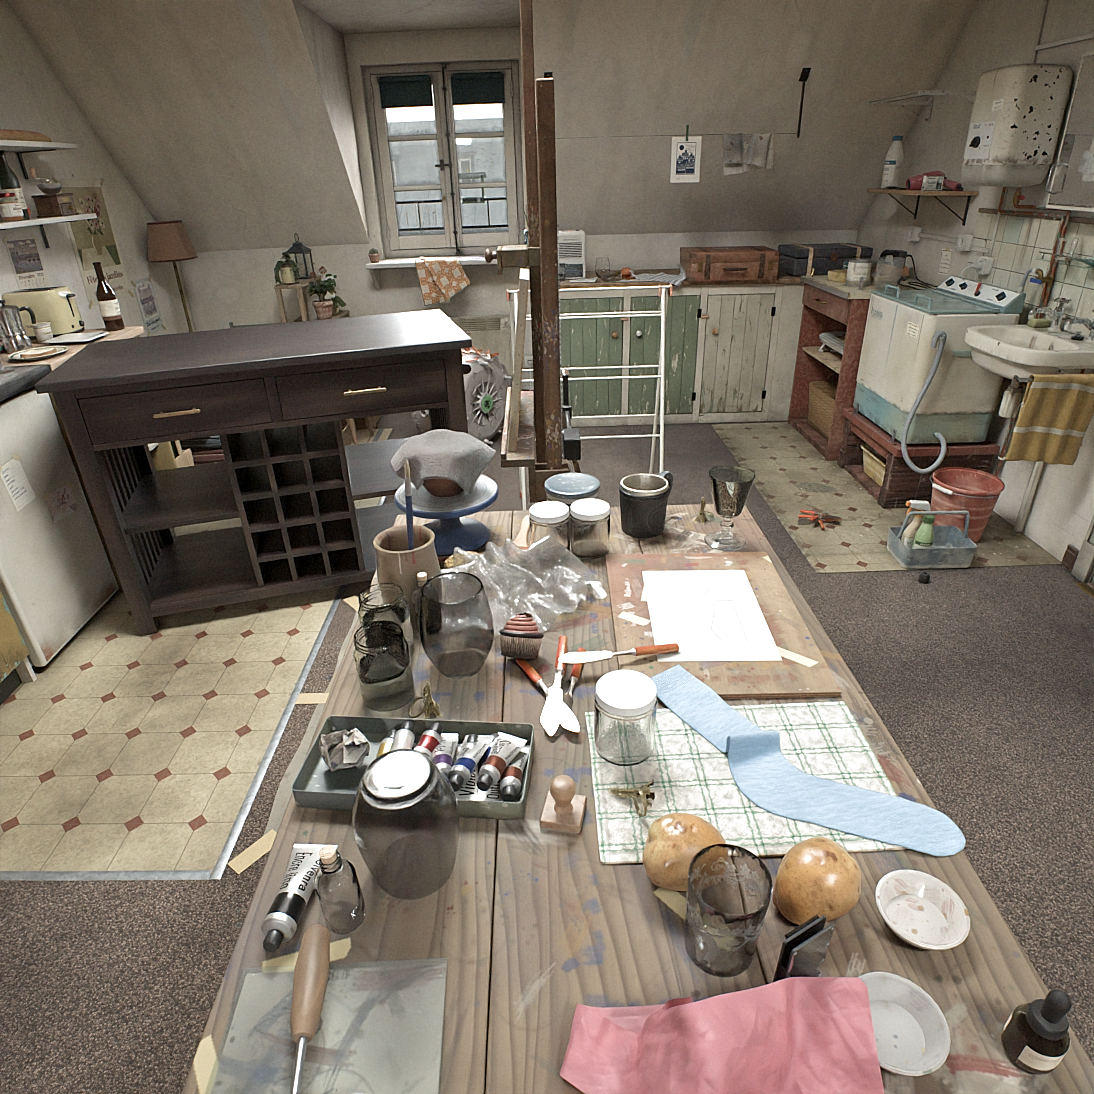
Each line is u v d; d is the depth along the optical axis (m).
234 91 3.303
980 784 1.738
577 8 3.005
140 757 1.910
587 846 0.746
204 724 2.024
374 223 4.236
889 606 2.463
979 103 2.644
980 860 1.545
